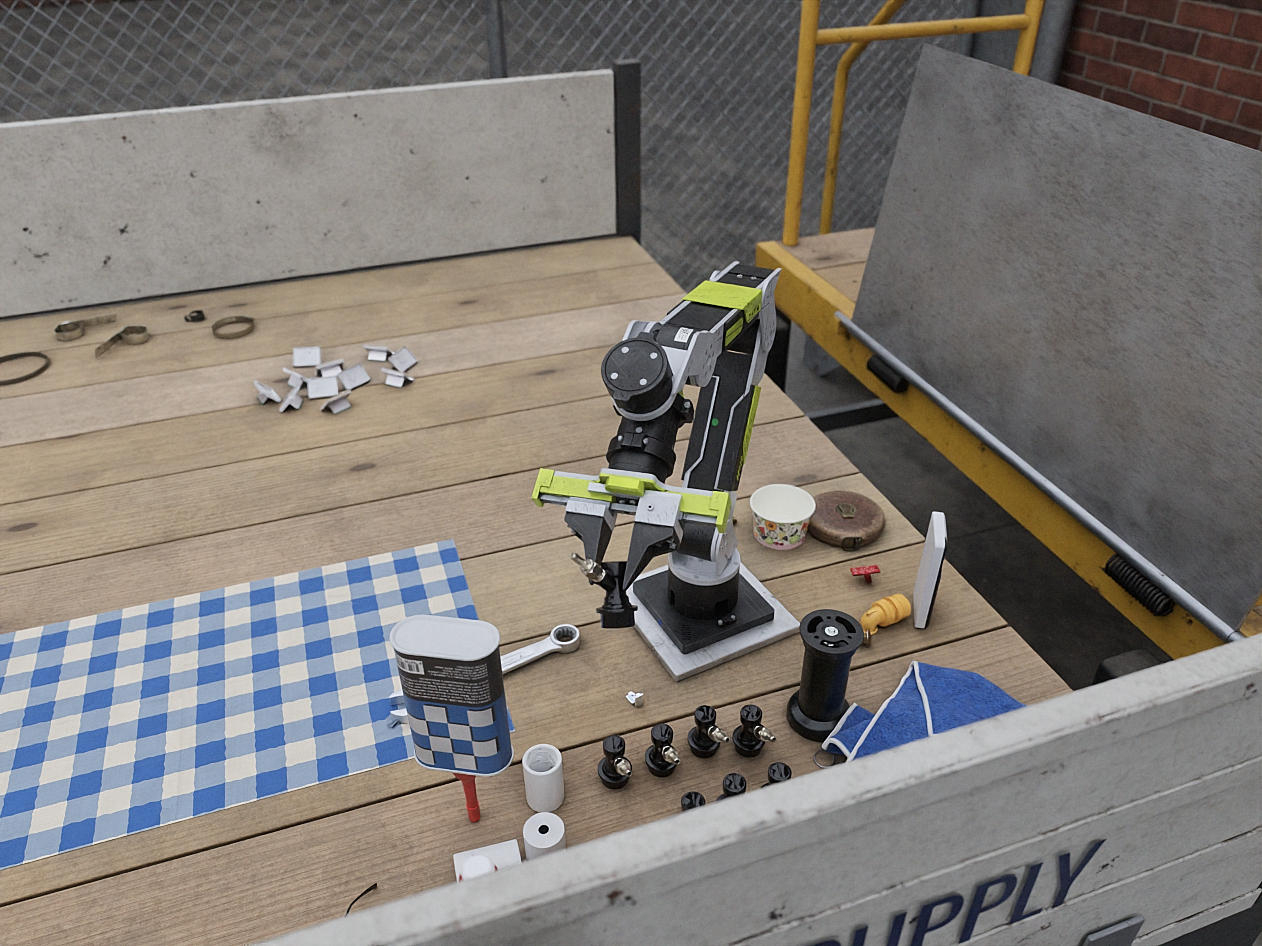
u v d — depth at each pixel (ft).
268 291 7.277
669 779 3.556
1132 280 4.475
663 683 3.949
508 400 5.875
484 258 7.772
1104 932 2.743
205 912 3.137
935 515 4.081
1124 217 4.488
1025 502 5.366
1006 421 5.326
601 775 3.503
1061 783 2.201
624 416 2.946
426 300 7.109
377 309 6.988
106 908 3.151
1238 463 4.050
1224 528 4.134
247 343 6.558
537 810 3.437
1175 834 2.587
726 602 4.120
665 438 2.973
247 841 3.356
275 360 6.345
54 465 5.335
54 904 3.164
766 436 5.507
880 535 4.744
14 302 6.883
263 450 5.439
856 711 3.720
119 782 3.563
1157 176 4.304
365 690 3.930
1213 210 4.063
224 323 6.795
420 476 5.207
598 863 1.812
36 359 6.399
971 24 7.390
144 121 6.540
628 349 2.865
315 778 3.571
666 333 3.096
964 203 5.502
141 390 6.030
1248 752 2.455
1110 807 2.358
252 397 5.941
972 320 5.519
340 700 3.886
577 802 3.477
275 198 7.090
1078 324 4.796
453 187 7.479
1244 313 3.971
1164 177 4.271
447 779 3.568
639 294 7.157
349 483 5.159
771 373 7.856
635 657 4.073
